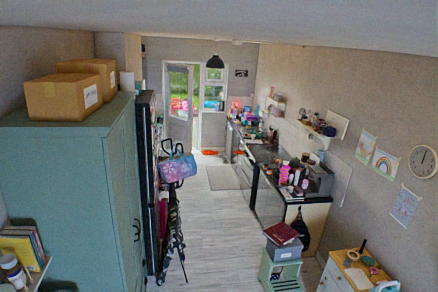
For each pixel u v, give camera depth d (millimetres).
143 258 2492
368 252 2316
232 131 5348
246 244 3407
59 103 1148
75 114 1174
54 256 1379
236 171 5344
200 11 640
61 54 1896
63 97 1139
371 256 2244
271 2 435
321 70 3136
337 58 2804
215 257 3161
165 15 784
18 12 647
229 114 5863
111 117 1289
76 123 1169
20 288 1093
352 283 1959
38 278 1174
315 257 3243
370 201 2320
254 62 5594
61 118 1176
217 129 6051
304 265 3110
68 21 1100
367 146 2368
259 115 5369
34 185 1197
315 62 3269
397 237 1984
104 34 2693
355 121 2536
